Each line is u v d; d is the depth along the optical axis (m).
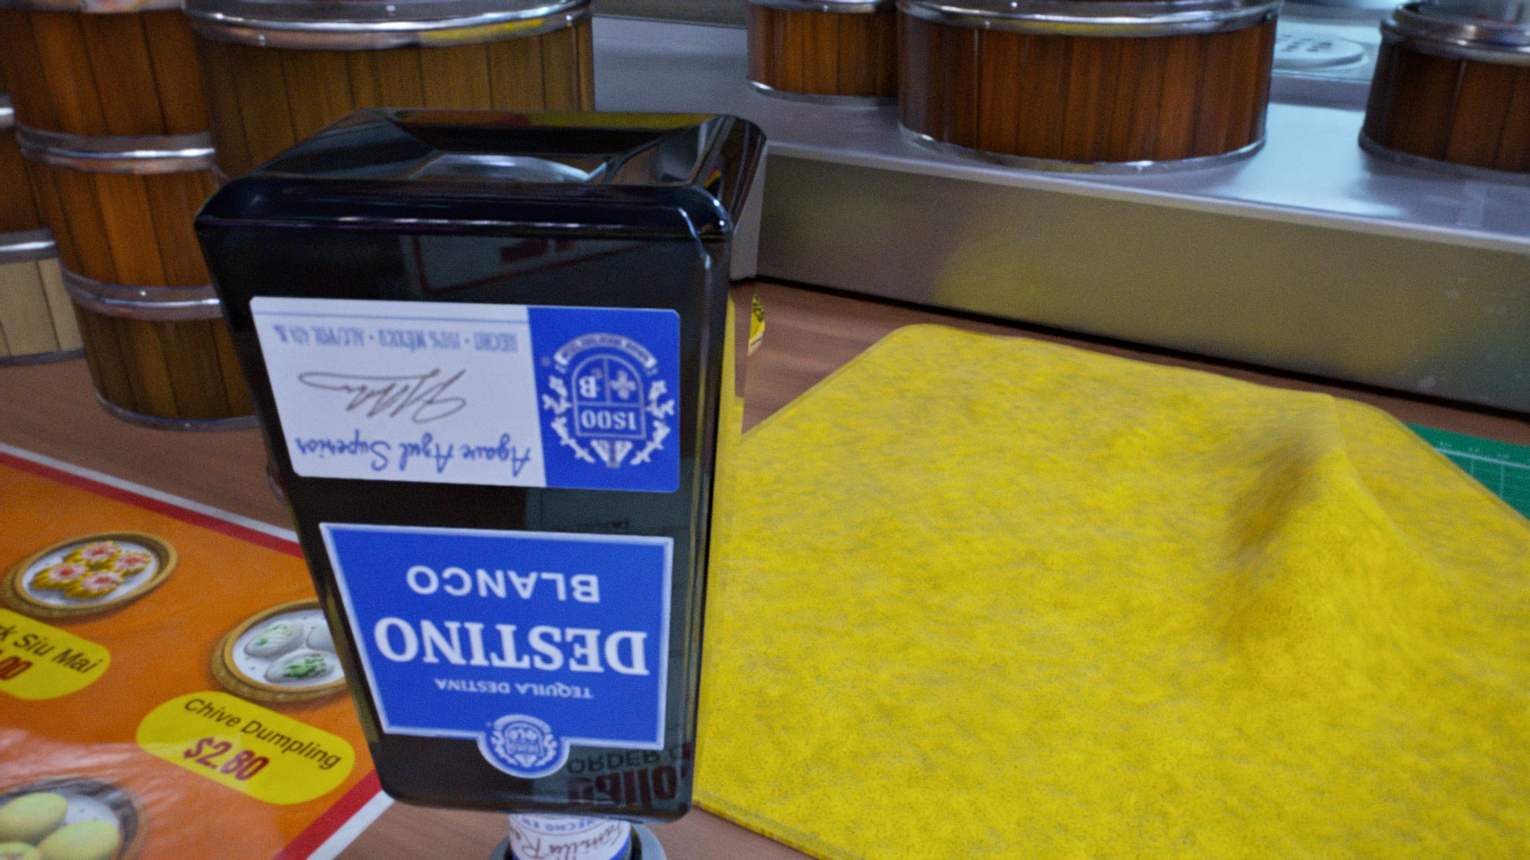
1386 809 0.315
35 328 0.568
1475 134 0.545
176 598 0.403
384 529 0.205
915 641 0.379
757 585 0.407
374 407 0.194
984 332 0.608
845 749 0.336
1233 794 0.320
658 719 0.221
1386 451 0.483
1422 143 0.564
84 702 0.356
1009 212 0.578
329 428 0.197
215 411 0.510
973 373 0.553
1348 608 0.368
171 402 0.508
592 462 0.195
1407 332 0.515
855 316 0.628
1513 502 0.451
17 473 0.479
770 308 0.638
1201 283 0.548
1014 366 0.556
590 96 0.431
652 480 0.196
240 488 0.471
